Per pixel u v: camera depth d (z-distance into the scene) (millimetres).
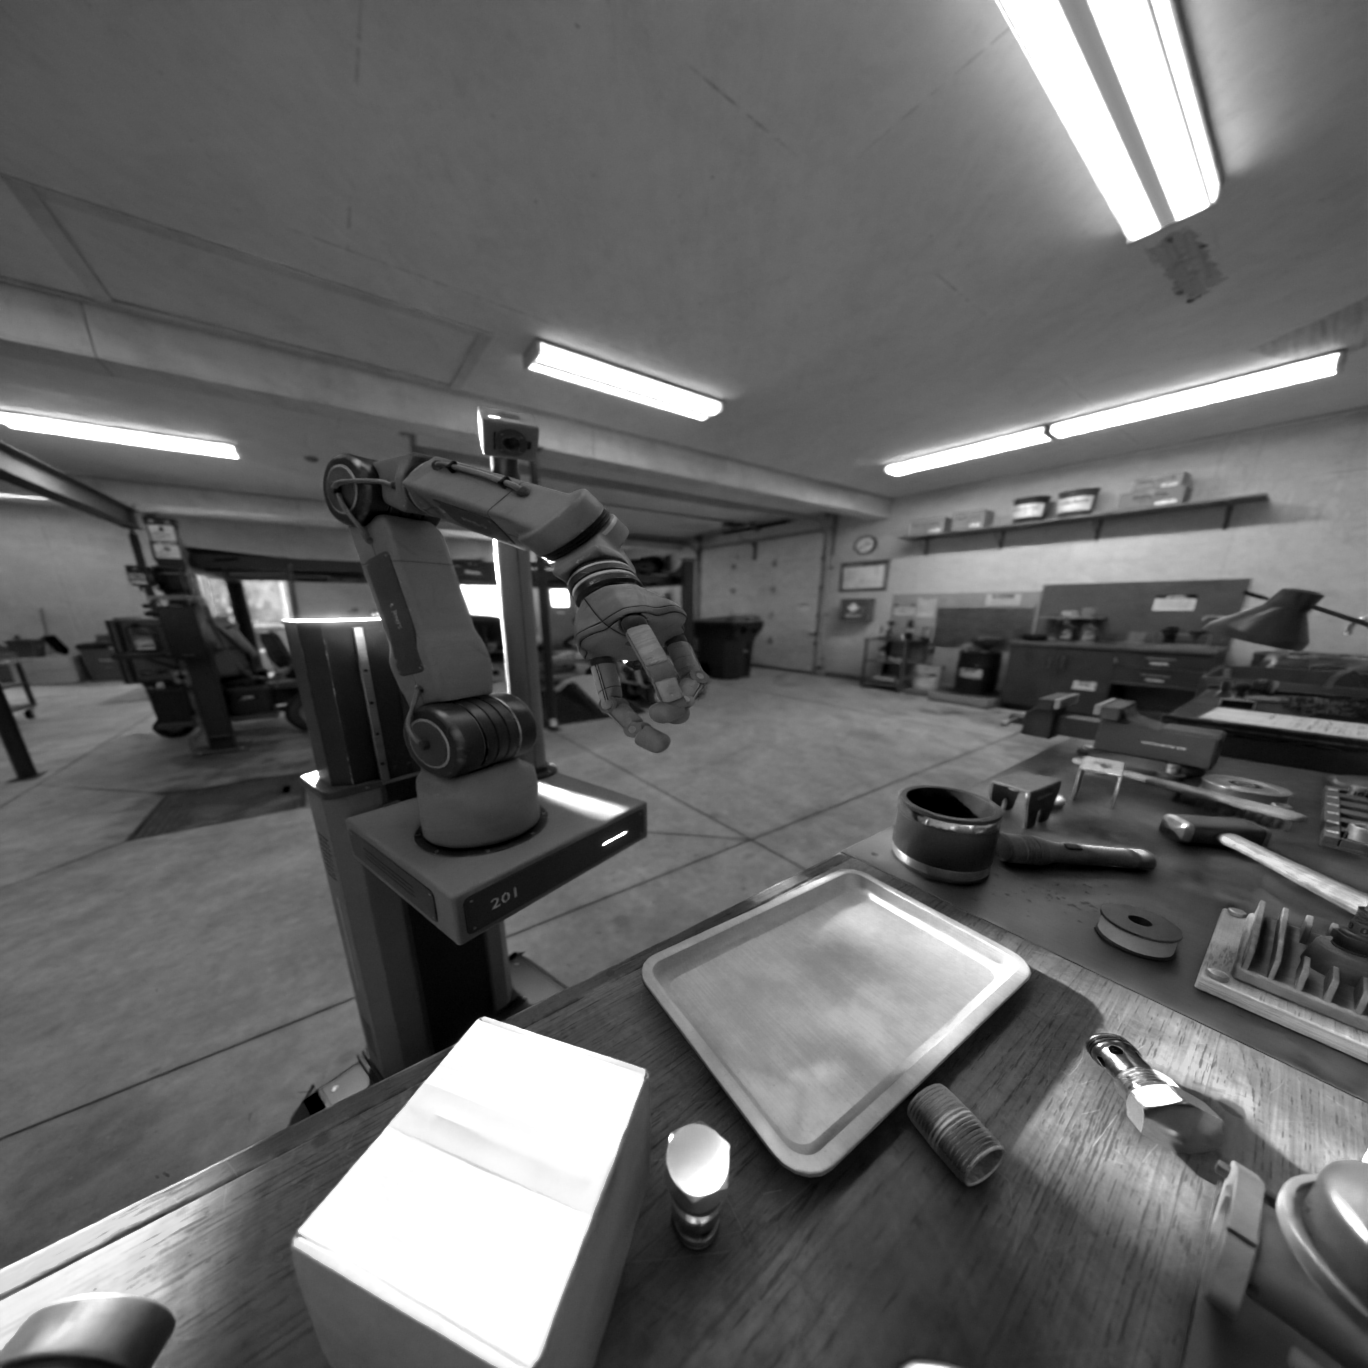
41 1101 943
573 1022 349
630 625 324
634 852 1901
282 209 1563
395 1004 742
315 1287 169
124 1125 899
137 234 1672
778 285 1931
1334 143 1340
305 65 1148
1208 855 585
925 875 536
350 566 3663
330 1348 181
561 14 1049
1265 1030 343
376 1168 192
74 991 1213
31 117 1270
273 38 1093
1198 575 3797
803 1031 339
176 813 2264
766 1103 289
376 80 1180
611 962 1312
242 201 1532
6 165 1408
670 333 2270
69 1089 966
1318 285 1930
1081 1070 313
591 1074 231
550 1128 207
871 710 4523
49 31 1080
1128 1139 273
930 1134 261
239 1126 897
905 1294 211
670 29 1076
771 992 373
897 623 5866
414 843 566
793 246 1723
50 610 6336
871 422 3361
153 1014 1144
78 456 4125
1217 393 2761
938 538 5334
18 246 1724
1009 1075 310
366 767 653
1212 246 1722
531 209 1563
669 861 1834
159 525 2856
